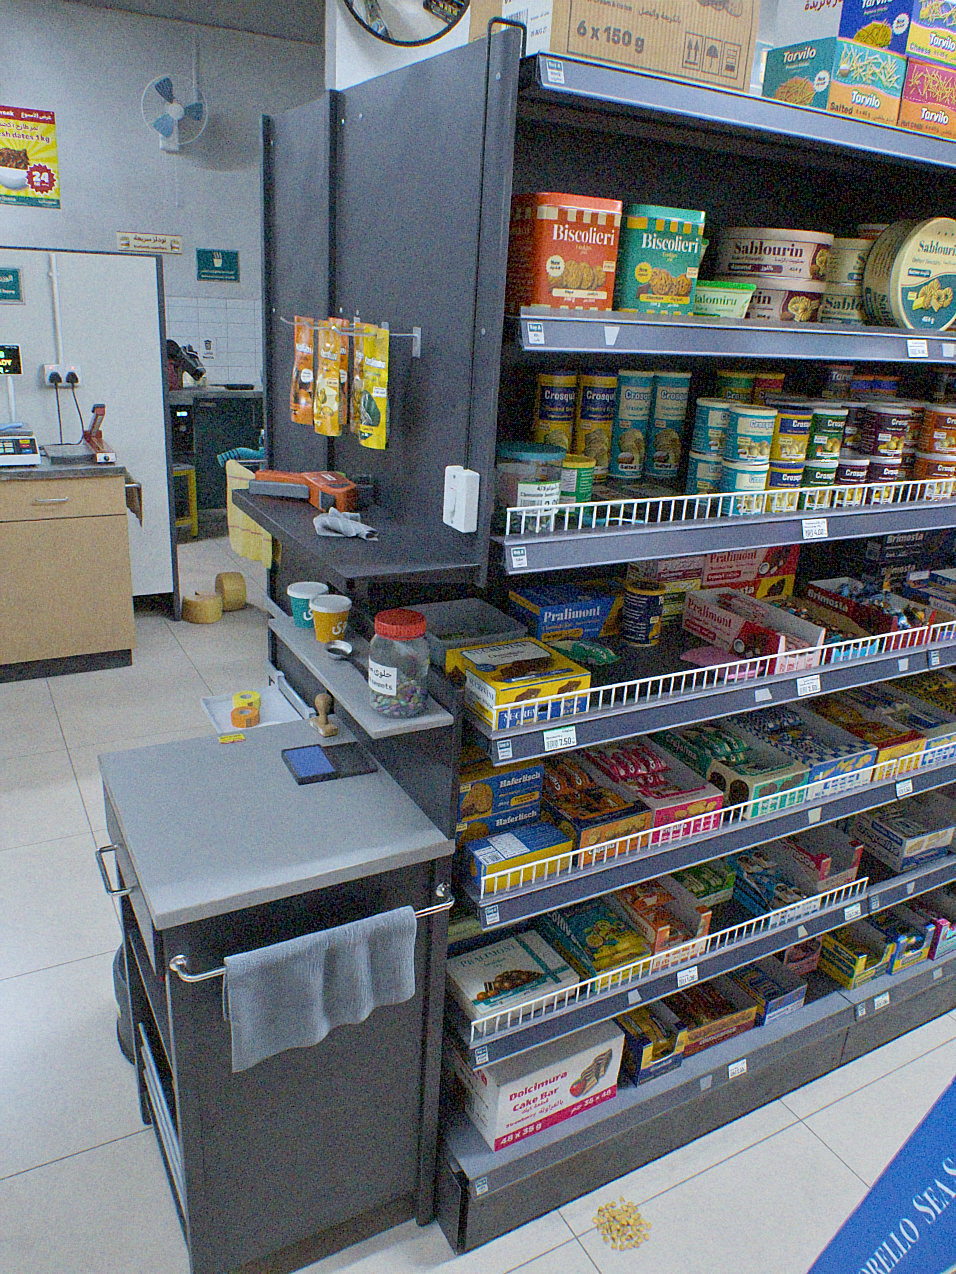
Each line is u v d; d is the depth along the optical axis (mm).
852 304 1617
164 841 1419
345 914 1438
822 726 2044
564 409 1644
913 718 2177
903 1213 504
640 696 1566
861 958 2151
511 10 1185
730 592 1920
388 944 1416
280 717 2059
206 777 1605
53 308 3966
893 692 2284
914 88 1385
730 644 1778
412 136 1306
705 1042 1980
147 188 6134
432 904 1509
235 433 6367
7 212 5796
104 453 3781
